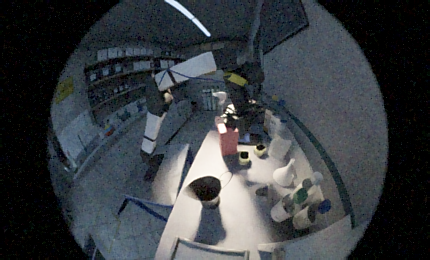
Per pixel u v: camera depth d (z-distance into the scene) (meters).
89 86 0.361
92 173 0.463
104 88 0.663
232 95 0.280
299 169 0.326
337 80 0.102
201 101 3.705
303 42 0.175
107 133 0.719
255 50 1.370
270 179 0.350
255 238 0.190
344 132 0.119
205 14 0.765
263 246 0.139
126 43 0.683
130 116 1.277
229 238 0.201
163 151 0.596
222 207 0.284
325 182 0.182
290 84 0.432
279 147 0.496
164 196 0.355
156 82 0.226
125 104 1.296
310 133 0.302
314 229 0.127
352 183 0.067
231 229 0.223
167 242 0.179
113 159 0.809
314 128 0.274
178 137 2.300
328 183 0.166
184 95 3.506
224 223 0.240
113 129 0.853
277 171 0.351
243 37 1.887
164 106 0.274
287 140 0.468
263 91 1.091
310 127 0.301
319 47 0.106
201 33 1.609
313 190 0.209
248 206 0.278
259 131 0.637
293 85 0.401
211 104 3.594
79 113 0.367
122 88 1.011
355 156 0.073
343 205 0.073
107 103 0.891
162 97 0.262
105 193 0.596
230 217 0.255
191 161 0.701
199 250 0.169
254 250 0.159
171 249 0.155
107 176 0.685
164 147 0.629
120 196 0.832
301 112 0.365
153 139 0.356
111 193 0.693
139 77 1.433
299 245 0.060
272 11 0.206
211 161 0.452
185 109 2.835
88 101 0.493
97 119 0.753
